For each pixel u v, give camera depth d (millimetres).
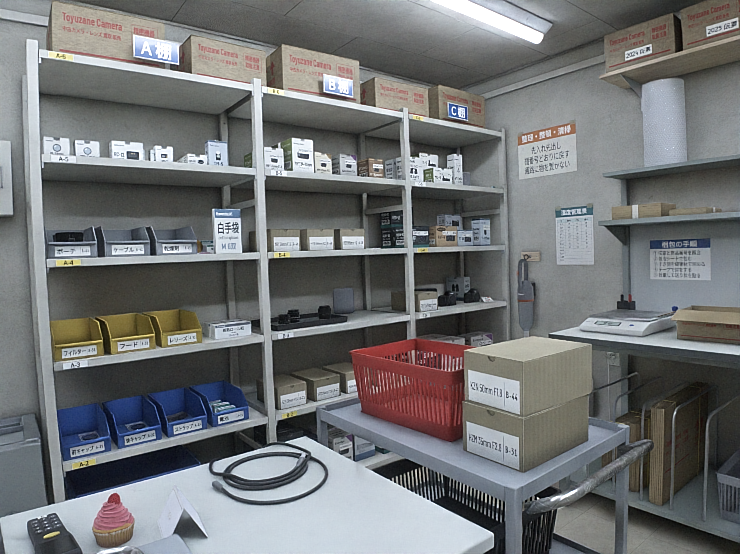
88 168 1886
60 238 1817
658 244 2585
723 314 1892
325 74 2454
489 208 3495
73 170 1909
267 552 751
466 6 2238
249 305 2697
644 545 1983
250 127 2685
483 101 3285
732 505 1879
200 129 2516
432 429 1164
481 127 3274
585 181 2916
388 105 2795
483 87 3470
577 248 2982
